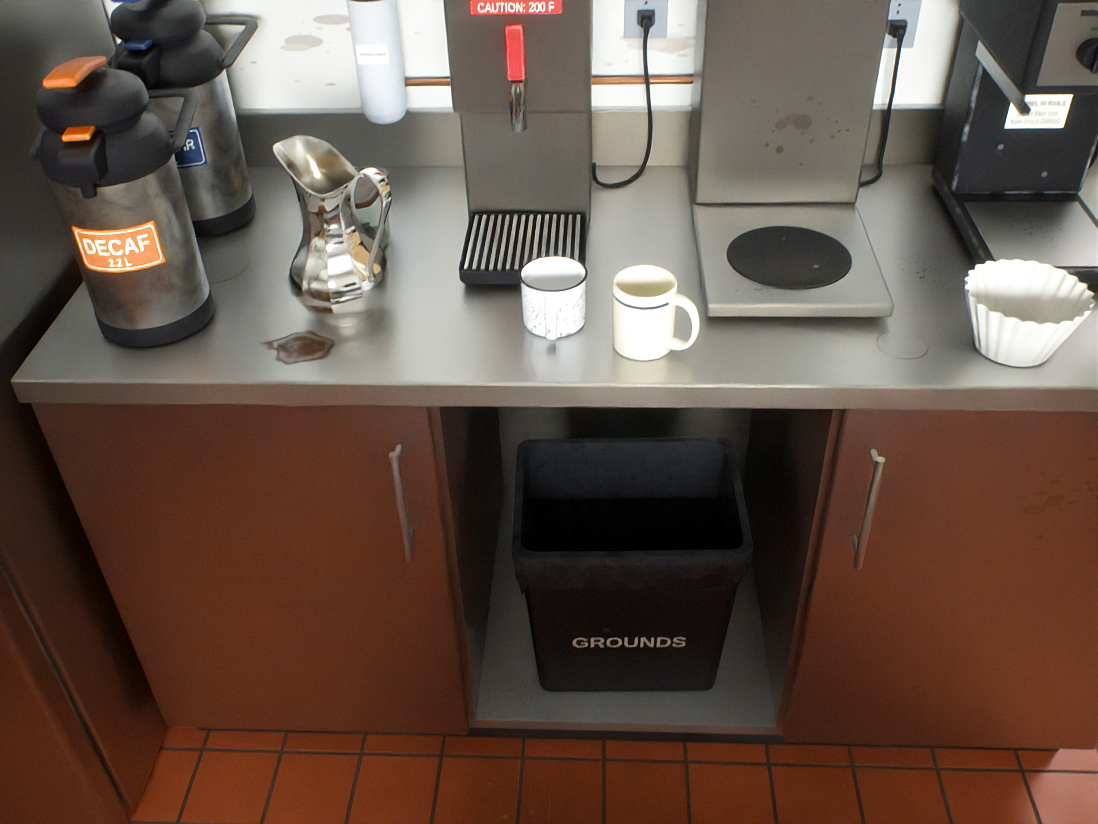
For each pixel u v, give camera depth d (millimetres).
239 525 1554
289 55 1761
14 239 1452
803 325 1435
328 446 1450
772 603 1883
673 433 2213
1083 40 1278
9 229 1440
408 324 1463
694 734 1949
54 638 1566
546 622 1758
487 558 2023
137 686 1847
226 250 1638
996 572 1541
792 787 1889
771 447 1908
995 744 1799
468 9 1390
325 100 1807
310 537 1563
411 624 1676
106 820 1743
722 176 1610
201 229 1659
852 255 1509
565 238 1606
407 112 1791
